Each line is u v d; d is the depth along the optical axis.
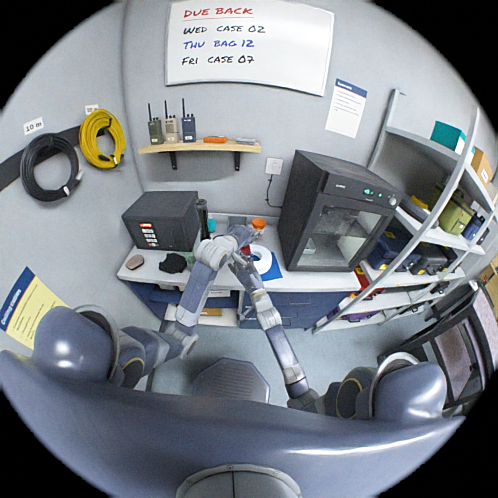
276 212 1.008
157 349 0.243
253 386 0.816
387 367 0.132
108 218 0.611
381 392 0.102
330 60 0.381
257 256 0.835
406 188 0.788
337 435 0.052
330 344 1.227
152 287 1.026
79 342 0.097
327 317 1.278
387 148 0.636
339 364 1.091
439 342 0.551
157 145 0.600
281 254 0.859
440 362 0.463
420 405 0.057
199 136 0.682
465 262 0.934
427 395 0.059
